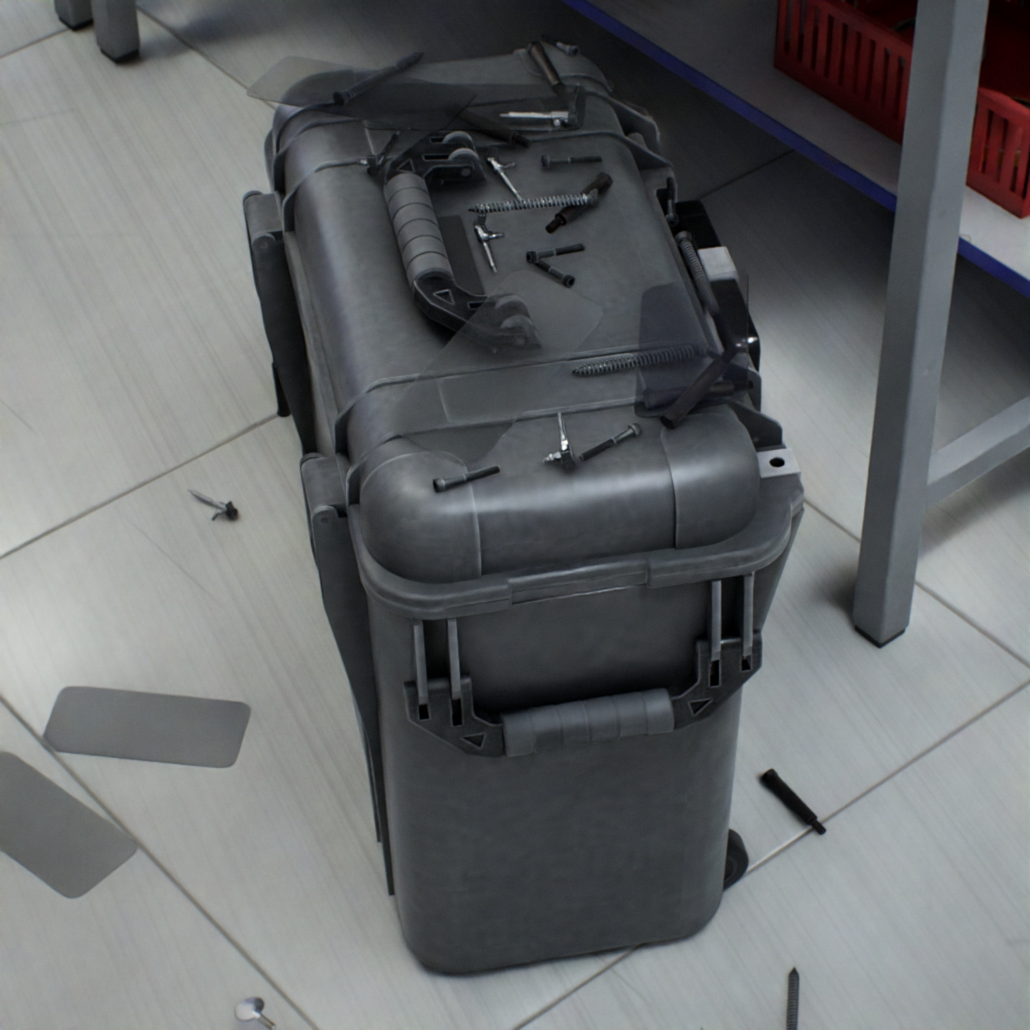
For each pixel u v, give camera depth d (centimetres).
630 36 238.3
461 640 158.9
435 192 176.0
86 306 235.7
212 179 249.3
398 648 160.7
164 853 190.6
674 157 251.3
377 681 168.9
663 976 182.6
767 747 197.8
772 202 246.2
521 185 176.5
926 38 169.6
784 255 240.4
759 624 169.4
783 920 186.1
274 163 182.7
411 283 165.4
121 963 183.7
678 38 236.8
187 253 241.1
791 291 236.7
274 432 223.5
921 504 196.6
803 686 202.2
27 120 256.3
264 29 267.5
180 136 254.3
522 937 179.6
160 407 225.8
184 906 187.3
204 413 225.2
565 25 267.7
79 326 233.6
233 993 181.9
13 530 214.9
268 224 181.6
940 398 226.1
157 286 237.7
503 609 157.1
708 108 257.1
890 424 190.6
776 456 163.9
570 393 161.0
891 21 238.1
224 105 258.0
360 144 179.9
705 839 176.9
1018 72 232.2
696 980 182.4
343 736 198.7
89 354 230.9
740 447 158.2
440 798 168.7
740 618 161.7
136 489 218.6
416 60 186.2
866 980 182.3
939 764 196.5
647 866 177.1
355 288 168.8
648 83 260.2
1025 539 213.6
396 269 170.1
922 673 203.2
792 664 203.9
